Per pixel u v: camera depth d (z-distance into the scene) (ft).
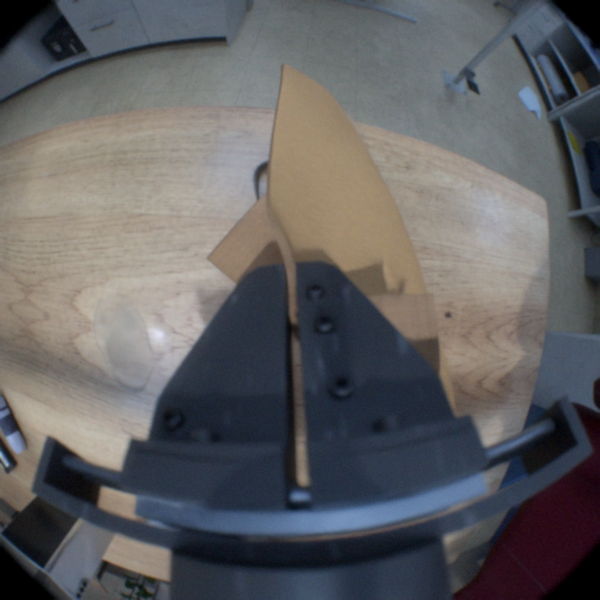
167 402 0.202
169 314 0.782
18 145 0.649
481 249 0.898
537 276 0.947
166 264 0.777
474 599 0.480
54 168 0.699
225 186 0.790
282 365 0.226
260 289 0.310
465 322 0.896
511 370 0.939
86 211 0.732
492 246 0.906
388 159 0.846
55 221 0.714
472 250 0.893
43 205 0.701
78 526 0.560
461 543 0.981
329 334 0.249
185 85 3.531
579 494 0.363
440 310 0.881
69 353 0.737
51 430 0.722
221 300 0.799
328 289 0.300
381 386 0.201
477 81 4.200
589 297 4.825
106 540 0.675
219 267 0.698
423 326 0.361
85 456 0.745
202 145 0.775
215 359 0.236
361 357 0.226
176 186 0.771
